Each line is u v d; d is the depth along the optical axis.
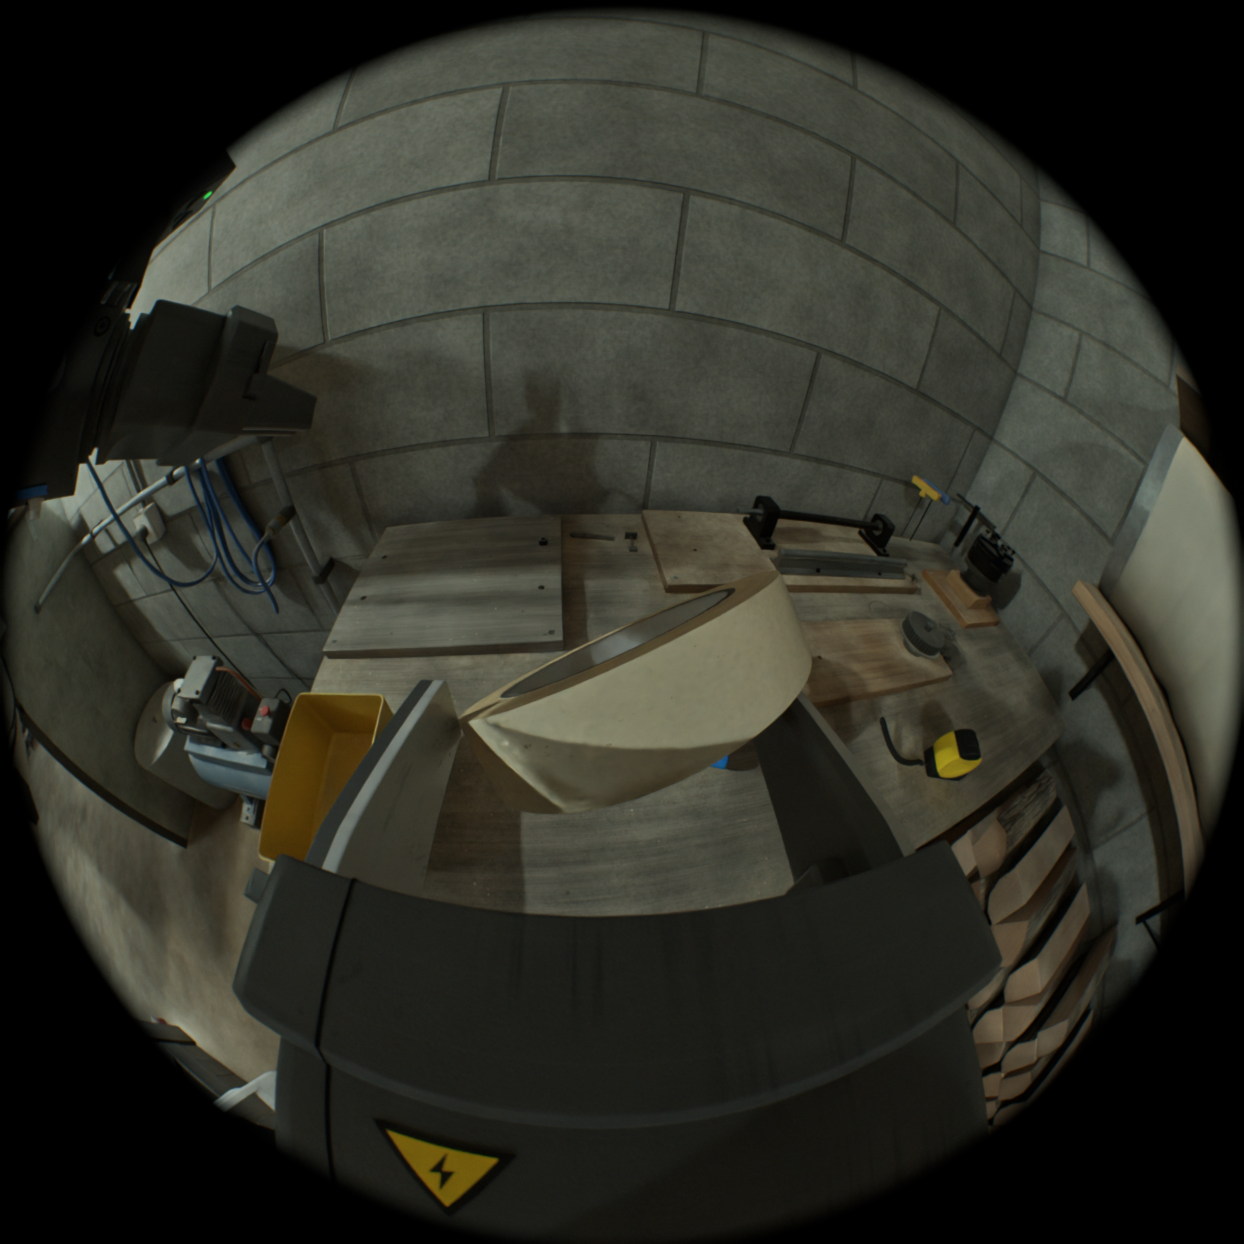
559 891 0.244
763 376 0.457
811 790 0.066
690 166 0.200
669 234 0.288
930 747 0.331
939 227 0.179
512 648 0.394
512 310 0.352
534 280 0.324
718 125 0.133
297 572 0.577
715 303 0.370
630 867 0.263
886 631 0.458
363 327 0.309
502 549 0.500
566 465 0.544
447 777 0.086
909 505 0.660
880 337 0.386
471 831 0.268
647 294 0.357
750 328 0.398
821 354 0.423
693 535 0.563
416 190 0.173
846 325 0.380
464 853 0.254
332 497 0.490
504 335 0.377
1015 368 0.352
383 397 0.398
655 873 0.261
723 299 0.365
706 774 0.325
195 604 0.539
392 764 0.060
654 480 0.584
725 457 0.563
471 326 0.356
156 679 0.620
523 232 0.267
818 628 0.447
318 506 0.493
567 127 0.138
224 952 0.377
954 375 0.412
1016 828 0.319
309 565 0.519
